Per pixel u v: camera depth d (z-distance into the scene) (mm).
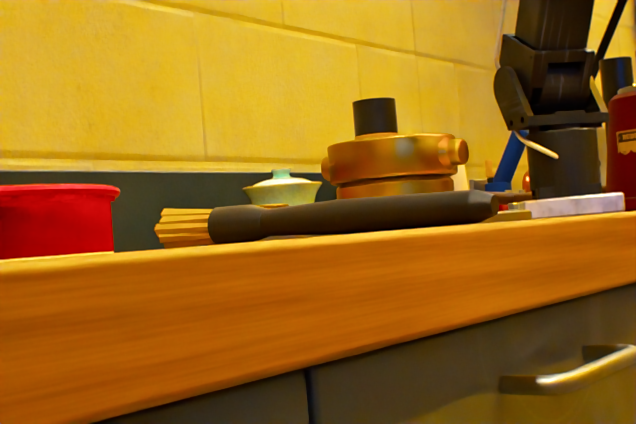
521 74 916
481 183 2062
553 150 894
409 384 466
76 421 274
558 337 610
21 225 867
